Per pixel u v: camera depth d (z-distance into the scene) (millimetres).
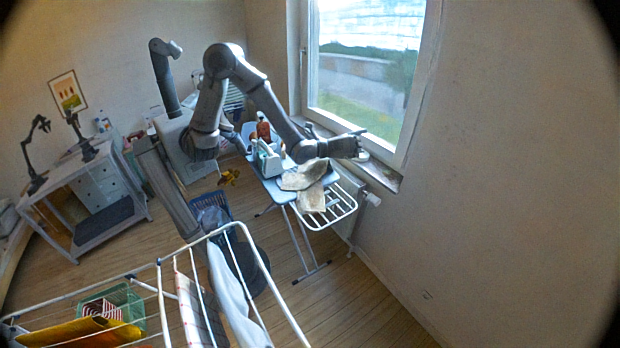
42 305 276
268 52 1691
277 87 1796
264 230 1742
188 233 795
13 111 702
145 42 1443
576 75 175
